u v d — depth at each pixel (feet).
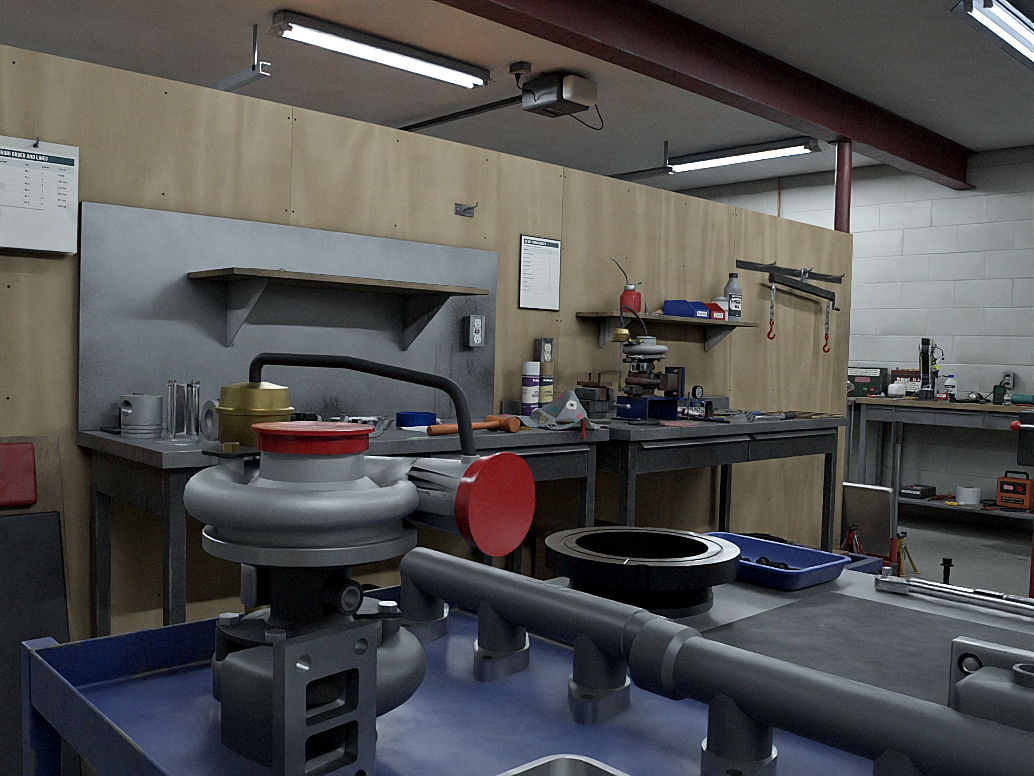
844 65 15.615
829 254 17.056
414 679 2.102
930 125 19.293
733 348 15.052
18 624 7.271
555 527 11.985
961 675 1.884
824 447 13.165
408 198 10.498
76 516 8.177
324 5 13.578
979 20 12.498
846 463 21.866
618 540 3.863
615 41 12.982
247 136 9.121
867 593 3.773
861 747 1.804
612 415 12.416
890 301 23.130
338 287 9.432
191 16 14.102
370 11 13.792
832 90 16.989
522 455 9.315
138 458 7.041
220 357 8.973
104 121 8.169
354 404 10.055
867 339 23.593
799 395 16.549
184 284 8.688
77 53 15.963
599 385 10.618
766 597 3.679
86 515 8.237
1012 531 20.852
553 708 2.459
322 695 1.929
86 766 7.964
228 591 9.221
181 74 17.181
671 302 13.528
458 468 2.165
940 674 2.746
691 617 3.369
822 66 15.721
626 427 10.346
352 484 2.118
